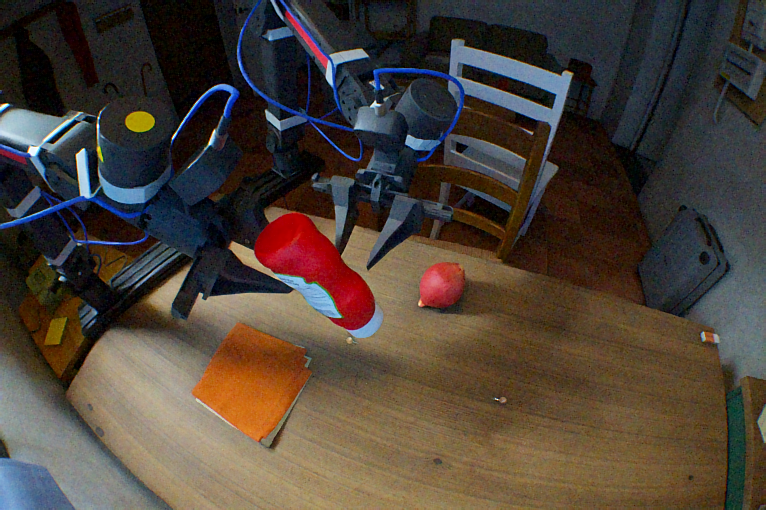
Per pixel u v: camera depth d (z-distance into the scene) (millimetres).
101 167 172
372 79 362
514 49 2304
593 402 375
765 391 242
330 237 612
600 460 316
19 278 965
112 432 356
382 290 530
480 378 423
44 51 1099
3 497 74
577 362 421
